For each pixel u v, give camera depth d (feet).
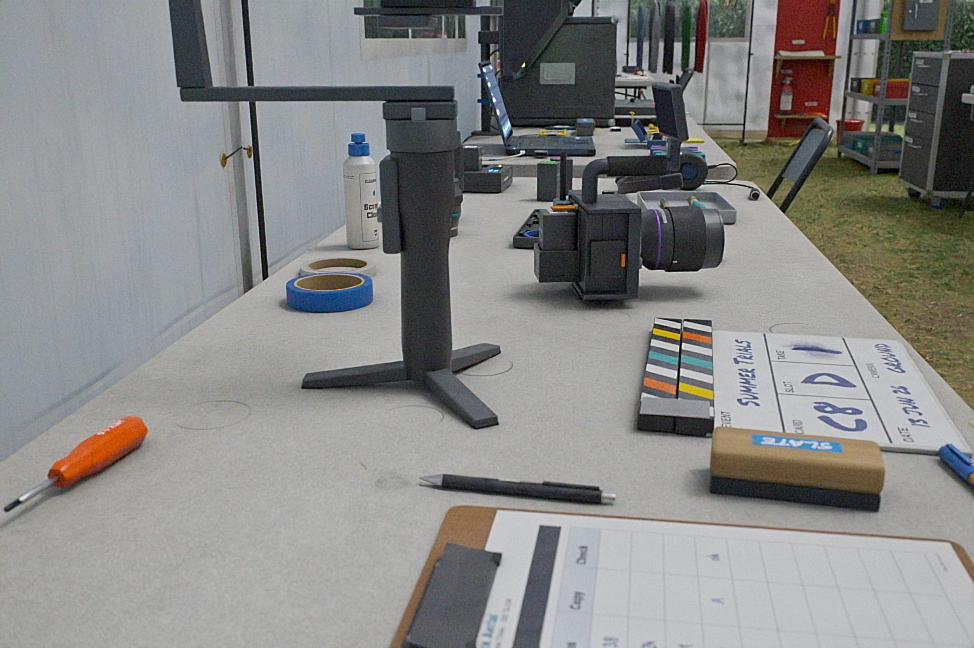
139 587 1.782
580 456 2.332
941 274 14.227
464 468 2.270
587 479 2.210
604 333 3.303
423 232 2.606
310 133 5.575
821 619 1.650
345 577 1.812
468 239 4.864
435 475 2.172
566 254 3.674
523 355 3.078
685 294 3.801
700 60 30.424
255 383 2.838
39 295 2.981
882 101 23.957
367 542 1.938
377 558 1.878
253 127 4.433
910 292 13.232
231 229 4.472
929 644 1.581
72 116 3.125
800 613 1.668
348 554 1.893
